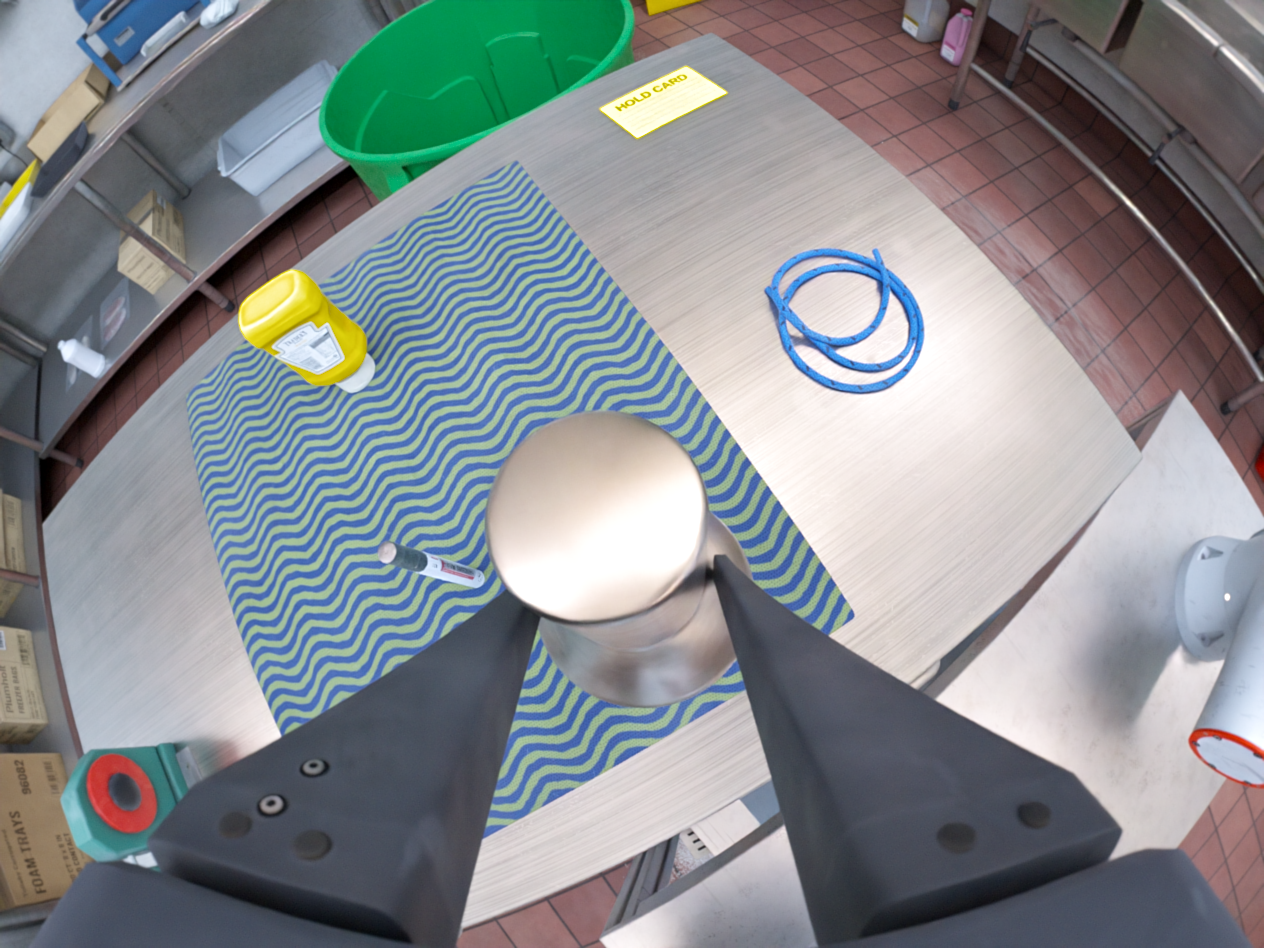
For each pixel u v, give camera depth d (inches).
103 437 70.82
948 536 16.10
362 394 20.48
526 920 44.69
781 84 22.14
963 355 17.54
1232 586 14.39
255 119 63.61
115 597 20.28
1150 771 15.88
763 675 3.87
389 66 40.07
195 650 18.84
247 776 2.27
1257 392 39.05
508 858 15.33
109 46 38.75
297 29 60.67
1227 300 49.26
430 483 18.99
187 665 18.72
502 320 20.38
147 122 56.33
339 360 18.51
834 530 16.73
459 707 3.23
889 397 17.56
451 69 44.66
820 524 16.85
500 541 4.06
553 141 22.80
